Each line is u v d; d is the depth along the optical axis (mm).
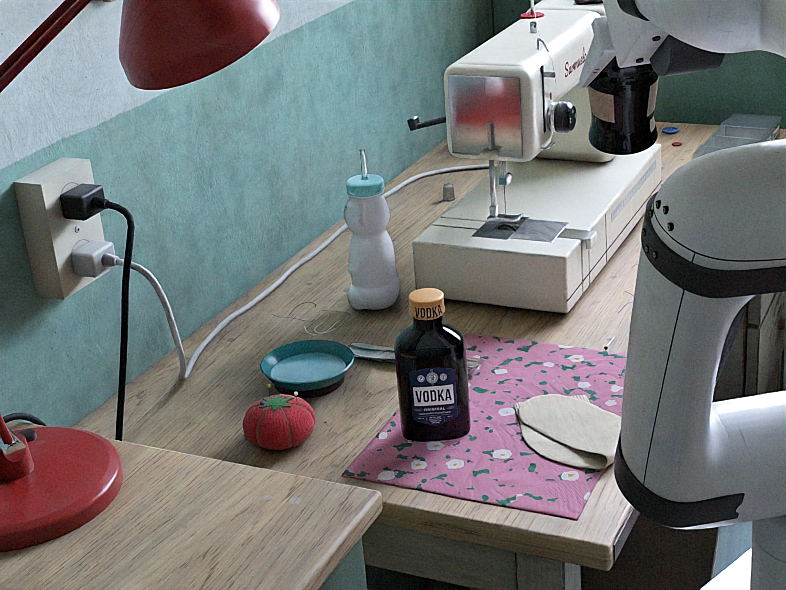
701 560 1904
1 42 1126
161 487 1060
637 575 1965
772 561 873
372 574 1964
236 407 1279
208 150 1437
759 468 814
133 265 1183
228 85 1460
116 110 1282
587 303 1434
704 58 971
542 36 1442
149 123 1333
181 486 1059
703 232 691
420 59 1921
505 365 1314
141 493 1054
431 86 1966
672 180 713
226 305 1506
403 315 1443
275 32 1539
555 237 1417
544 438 1174
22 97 1158
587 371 1288
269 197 1567
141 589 936
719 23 766
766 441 818
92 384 1296
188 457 1101
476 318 1421
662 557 1932
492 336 1376
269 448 1184
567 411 1210
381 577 1995
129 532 1004
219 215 1471
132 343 1348
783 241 690
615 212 1516
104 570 961
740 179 691
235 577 940
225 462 1088
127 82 1292
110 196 1289
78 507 1014
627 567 1967
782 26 737
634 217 1598
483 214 1499
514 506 1083
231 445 1213
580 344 1345
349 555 1025
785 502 826
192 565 958
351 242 1434
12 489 1035
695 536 1892
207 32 987
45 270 1187
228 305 1510
